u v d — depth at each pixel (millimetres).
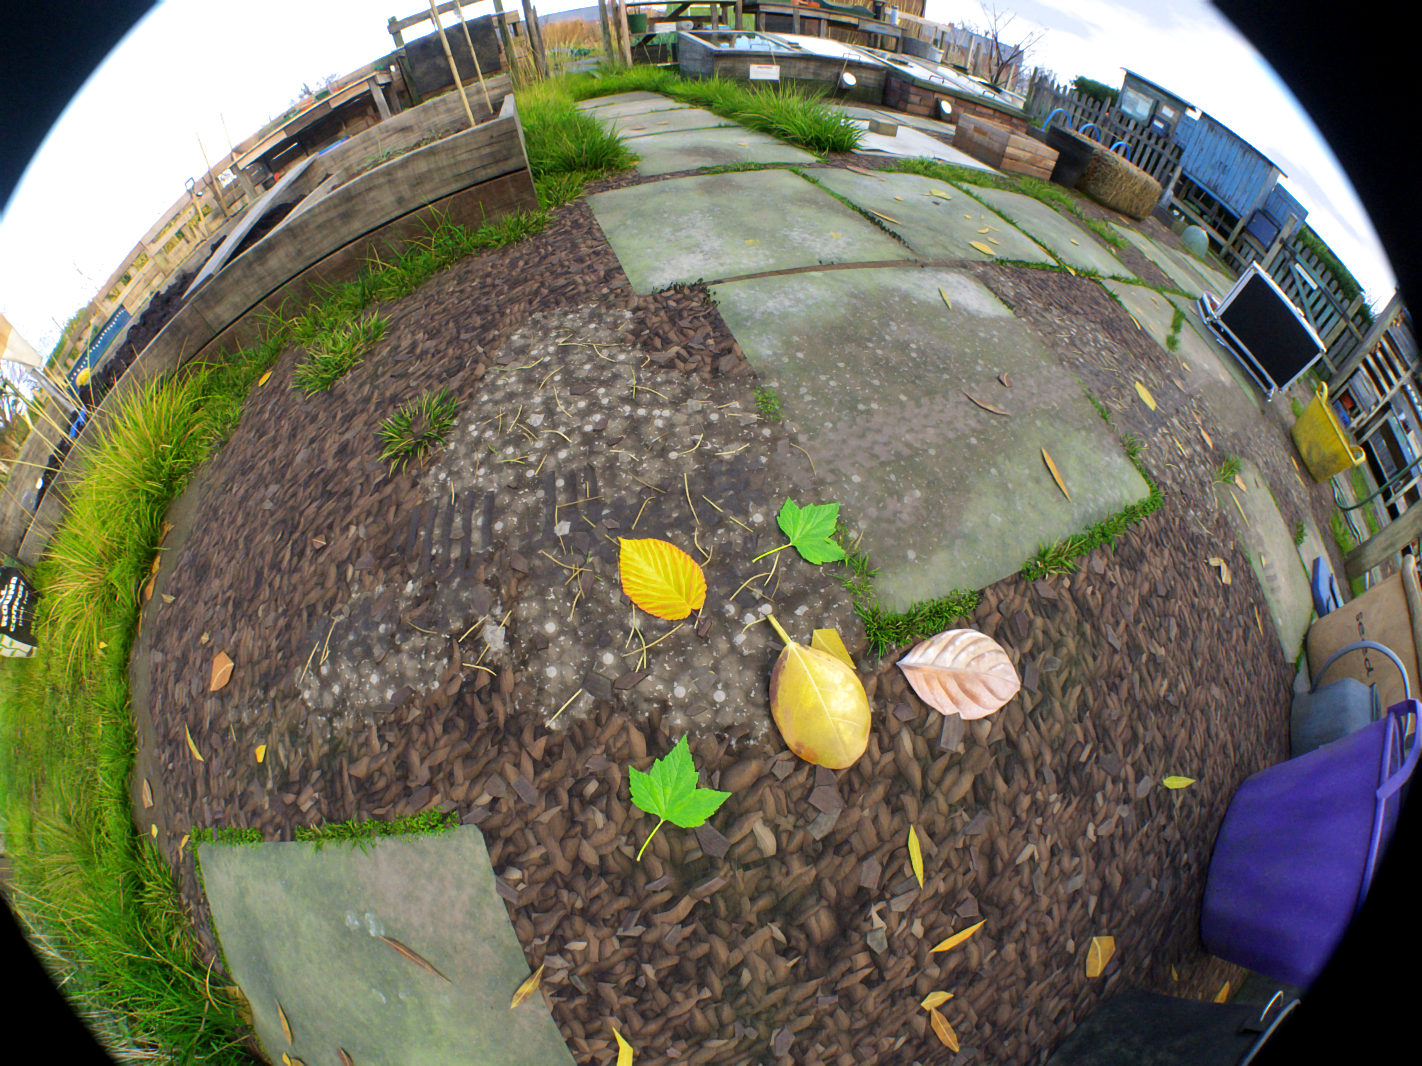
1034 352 552
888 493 448
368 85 1396
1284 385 459
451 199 713
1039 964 217
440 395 563
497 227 813
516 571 436
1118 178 973
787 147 1028
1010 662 357
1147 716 309
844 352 544
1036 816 293
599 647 398
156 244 1375
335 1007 213
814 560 416
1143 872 229
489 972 263
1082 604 377
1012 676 350
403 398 572
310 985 221
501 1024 235
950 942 252
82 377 704
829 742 341
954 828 303
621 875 311
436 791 343
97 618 406
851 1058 208
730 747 354
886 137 1182
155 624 435
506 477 487
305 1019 191
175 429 586
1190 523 403
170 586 468
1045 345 563
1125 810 269
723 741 357
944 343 555
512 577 433
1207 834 215
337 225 626
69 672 374
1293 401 597
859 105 1643
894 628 386
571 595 421
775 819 325
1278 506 392
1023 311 609
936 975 239
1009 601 388
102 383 527
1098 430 480
